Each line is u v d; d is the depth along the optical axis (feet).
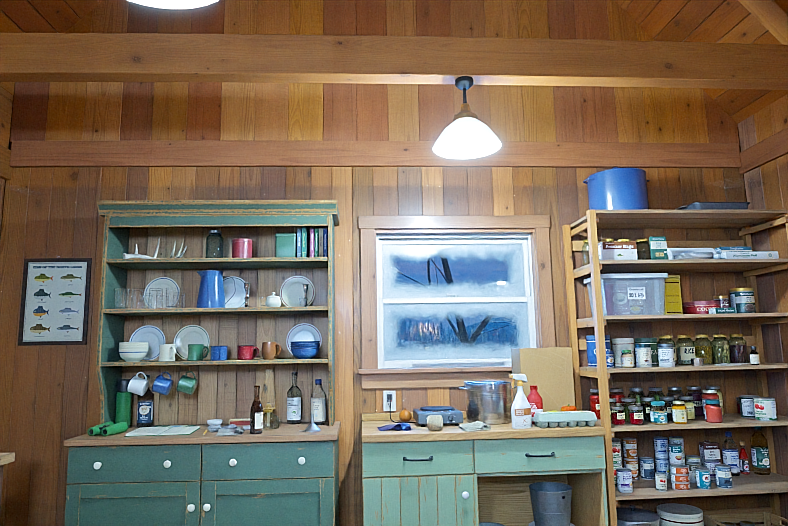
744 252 10.160
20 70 7.735
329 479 8.736
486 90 11.597
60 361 10.294
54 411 10.156
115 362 9.451
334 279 10.760
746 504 10.626
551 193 11.339
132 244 10.644
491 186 11.287
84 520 8.461
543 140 11.502
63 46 7.823
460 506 8.663
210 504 8.578
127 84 11.171
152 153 10.903
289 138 11.194
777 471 10.720
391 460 8.707
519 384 9.136
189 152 10.948
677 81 8.371
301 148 11.092
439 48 8.147
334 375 10.406
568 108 11.644
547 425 9.014
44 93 11.044
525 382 9.921
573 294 10.901
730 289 10.913
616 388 10.609
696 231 11.399
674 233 11.365
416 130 11.375
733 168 11.659
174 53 7.902
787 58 8.463
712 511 10.491
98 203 9.690
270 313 10.435
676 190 11.508
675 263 9.922
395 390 10.571
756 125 11.236
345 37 8.088
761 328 11.156
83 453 8.581
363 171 11.181
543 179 11.374
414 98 11.477
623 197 10.145
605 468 8.878
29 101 11.002
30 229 10.625
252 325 10.546
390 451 8.727
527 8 11.937
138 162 10.860
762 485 9.610
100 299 9.573
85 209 10.744
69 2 10.812
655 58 8.328
